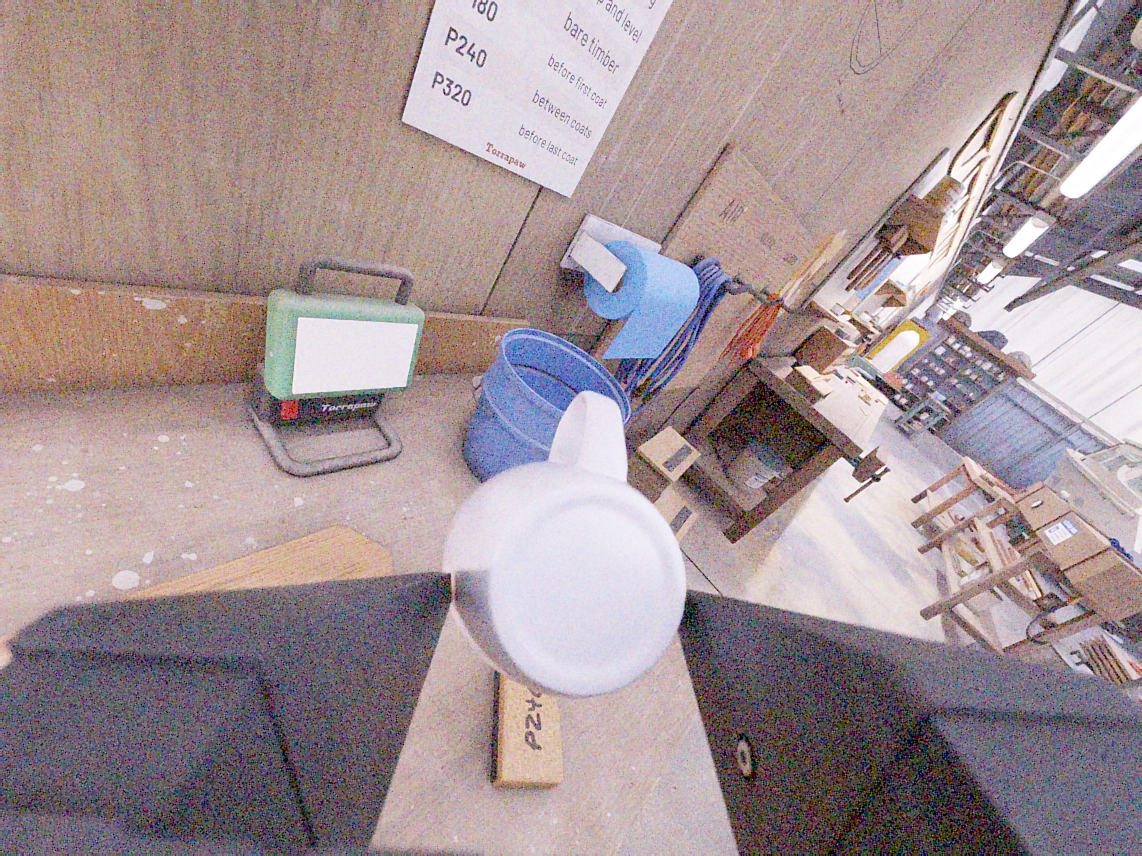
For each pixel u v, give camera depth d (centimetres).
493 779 39.4
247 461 49.3
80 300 40.0
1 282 36.1
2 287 36.2
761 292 161.8
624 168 74.5
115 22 31.5
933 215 192.1
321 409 56.0
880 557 376.8
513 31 47.9
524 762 39.9
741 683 9.2
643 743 50.2
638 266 74.4
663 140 75.5
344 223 51.9
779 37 75.1
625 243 75.2
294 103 41.1
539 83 53.9
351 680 6.8
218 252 45.9
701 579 223.9
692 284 89.1
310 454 54.1
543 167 63.3
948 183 192.1
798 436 285.6
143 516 40.4
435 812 36.4
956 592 322.5
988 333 1209.1
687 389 205.6
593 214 77.9
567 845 39.5
